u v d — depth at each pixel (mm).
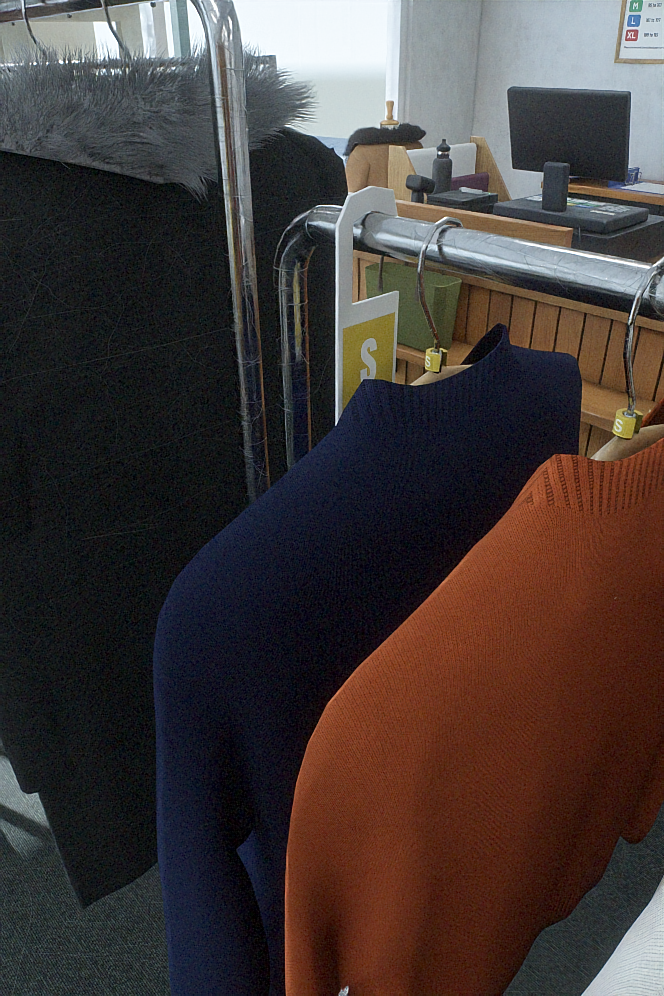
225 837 442
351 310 463
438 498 464
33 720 713
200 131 556
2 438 574
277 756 434
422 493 448
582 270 346
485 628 319
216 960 478
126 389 642
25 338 560
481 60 3974
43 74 492
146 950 1306
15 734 713
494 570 316
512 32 3783
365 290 2291
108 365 621
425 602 312
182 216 616
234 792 447
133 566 732
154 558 743
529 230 1765
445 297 1908
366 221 437
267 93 603
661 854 1457
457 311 2060
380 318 486
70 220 549
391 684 292
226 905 451
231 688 393
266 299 720
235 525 366
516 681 355
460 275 1966
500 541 321
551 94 1812
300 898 329
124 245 588
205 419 725
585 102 1763
